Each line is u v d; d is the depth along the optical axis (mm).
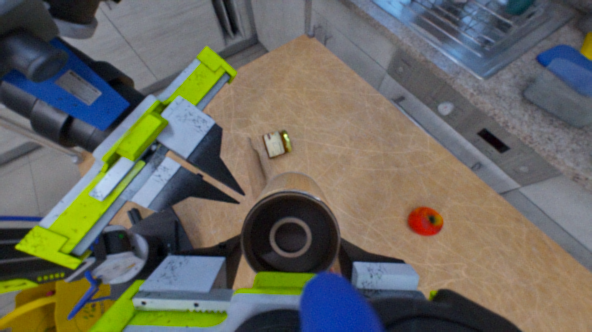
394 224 554
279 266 189
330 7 958
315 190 202
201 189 176
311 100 720
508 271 506
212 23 1607
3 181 1510
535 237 535
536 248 525
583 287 490
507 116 582
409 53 718
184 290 115
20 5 72
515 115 583
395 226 552
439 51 686
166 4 1362
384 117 687
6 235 265
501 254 521
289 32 1367
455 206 569
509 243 531
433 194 584
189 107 169
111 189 145
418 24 736
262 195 190
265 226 184
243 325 97
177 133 164
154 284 118
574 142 547
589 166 520
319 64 786
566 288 490
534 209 691
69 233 141
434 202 575
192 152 170
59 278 307
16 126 501
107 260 354
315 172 616
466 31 726
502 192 737
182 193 167
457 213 562
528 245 528
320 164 626
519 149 618
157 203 158
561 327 462
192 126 169
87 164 641
